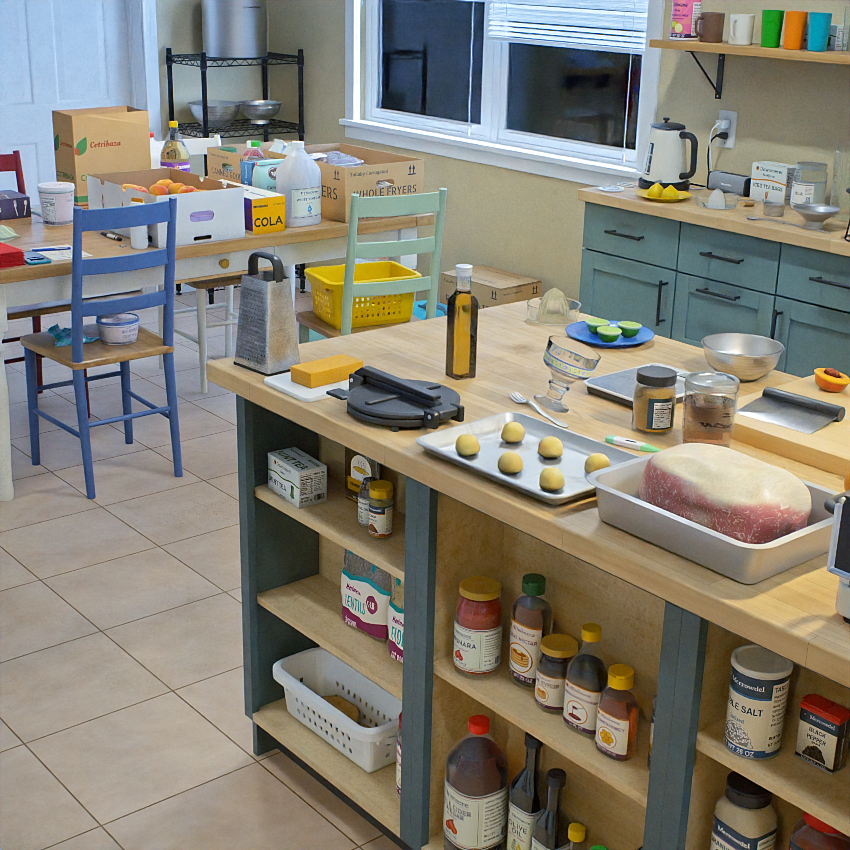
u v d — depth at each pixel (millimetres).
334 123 6521
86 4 6284
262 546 2807
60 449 4725
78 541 4003
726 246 4265
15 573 3791
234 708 3145
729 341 2680
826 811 1743
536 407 2405
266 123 6656
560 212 5445
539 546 2338
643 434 2301
